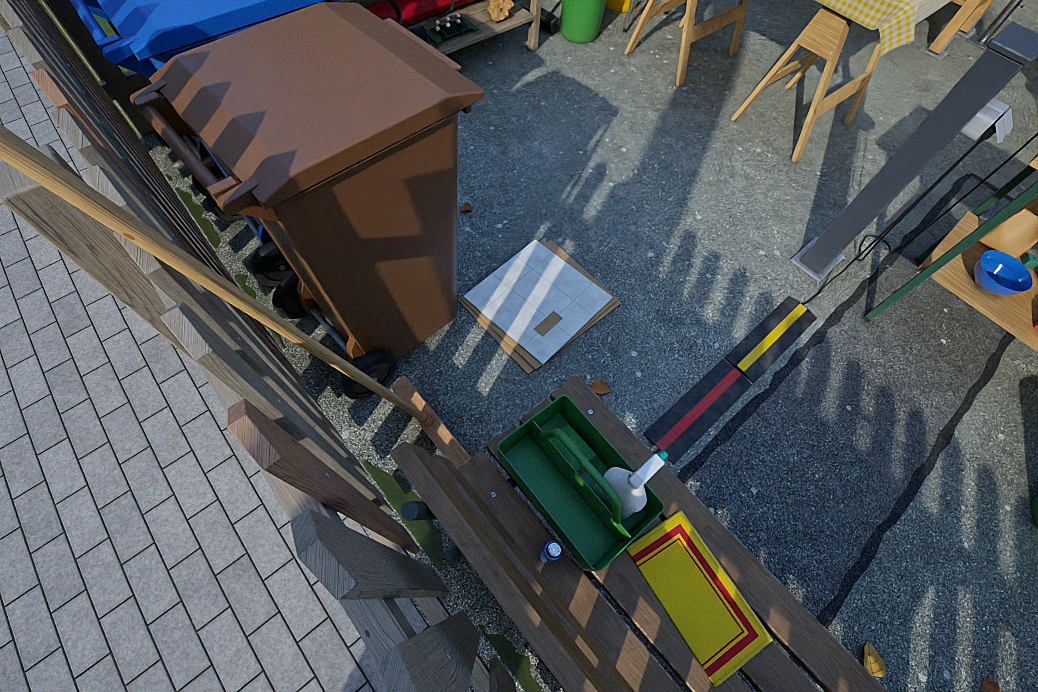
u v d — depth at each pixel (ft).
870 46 9.677
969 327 6.129
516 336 5.598
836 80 8.921
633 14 9.712
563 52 8.832
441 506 2.160
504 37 8.987
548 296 5.910
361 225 3.395
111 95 6.382
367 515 2.447
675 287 6.187
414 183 3.485
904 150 4.802
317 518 1.316
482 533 2.232
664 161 7.424
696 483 4.917
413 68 3.177
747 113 8.196
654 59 8.889
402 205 3.563
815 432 5.270
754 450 5.128
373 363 4.752
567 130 7.675
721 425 5.258
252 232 6.275
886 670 4.150
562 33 9.070
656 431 5.156
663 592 3.078
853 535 4.729
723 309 6.053
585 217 6.724
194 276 1.768
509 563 2.244
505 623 4.202
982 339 6.043
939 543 4.730
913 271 6.565
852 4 5.735
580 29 8.783
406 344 5.262
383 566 1.798
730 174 7.361
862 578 4.532
